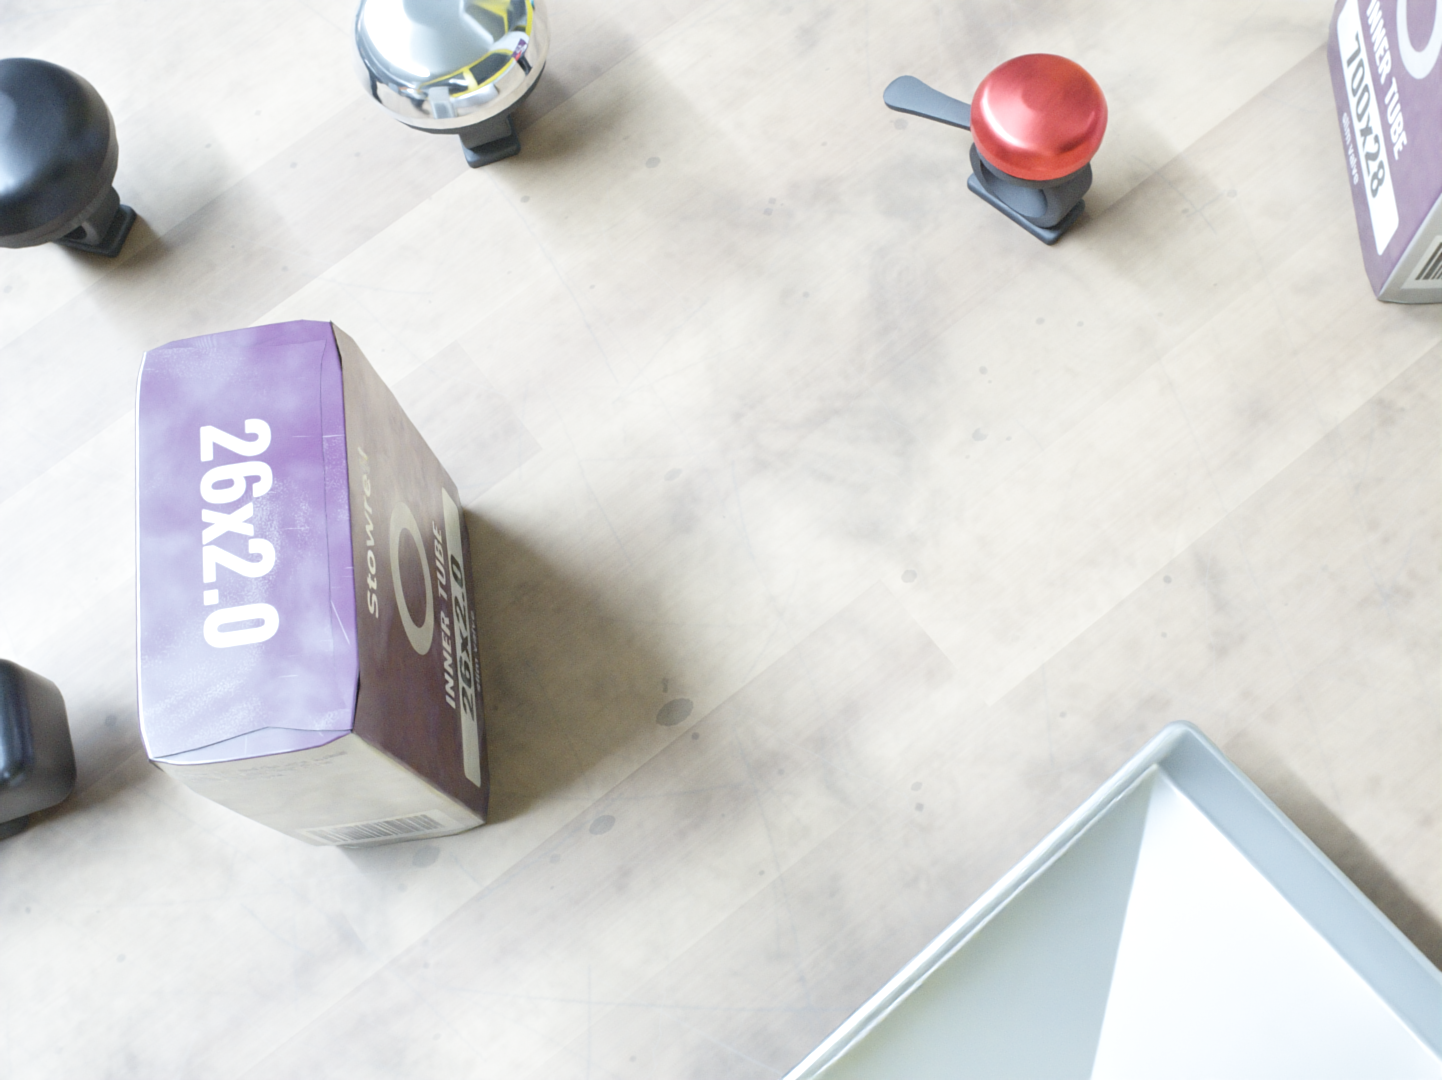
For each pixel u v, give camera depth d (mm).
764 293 435
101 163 422
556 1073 374
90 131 419
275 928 392
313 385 317
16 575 431
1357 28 412
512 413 431
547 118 461
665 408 427
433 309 444
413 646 337
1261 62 443
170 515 310
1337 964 360
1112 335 420
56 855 404
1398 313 414
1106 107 394
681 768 394
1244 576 395
